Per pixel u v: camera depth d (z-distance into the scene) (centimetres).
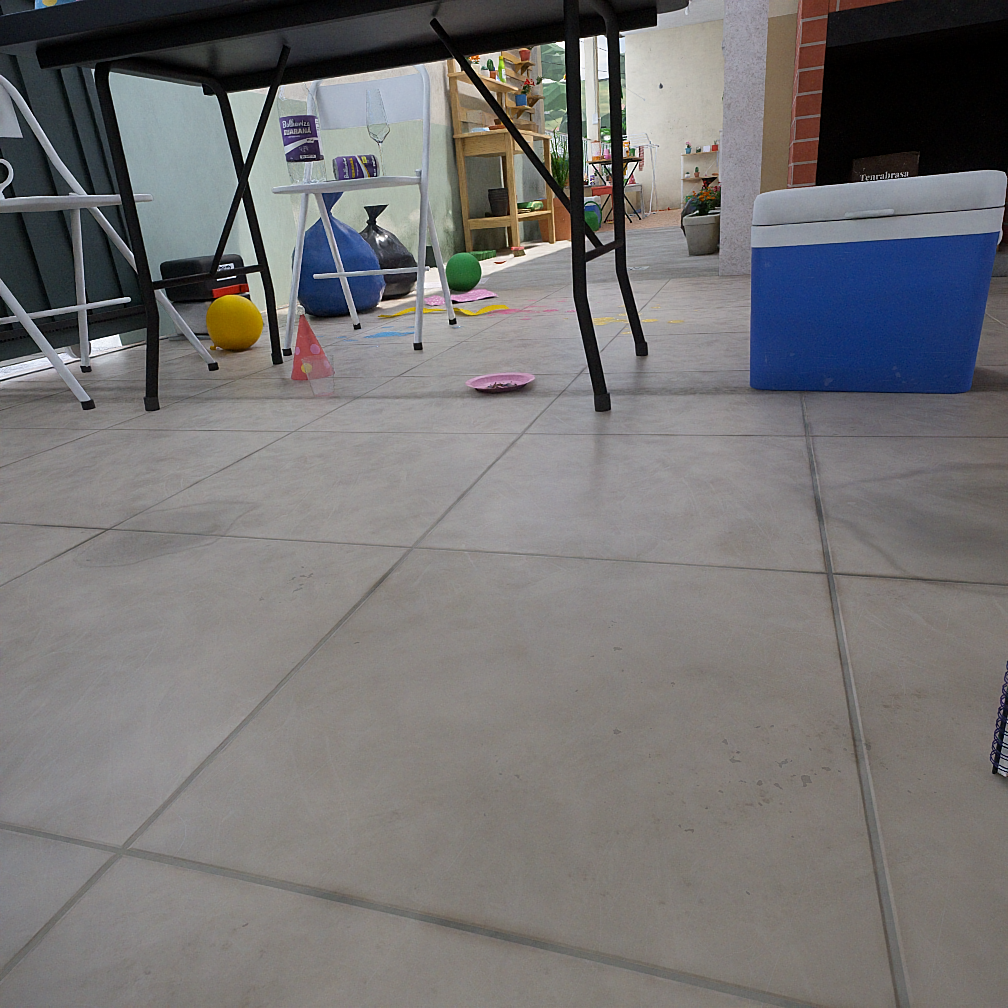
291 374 189.6
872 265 124.6
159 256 286.4
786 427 118.1
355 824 48.7
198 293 265.3
